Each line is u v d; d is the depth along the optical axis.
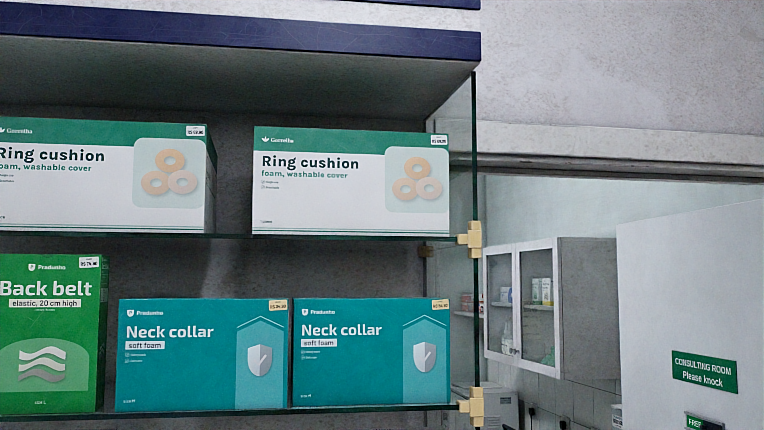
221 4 0.776
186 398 0.764
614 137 1.241
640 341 2.261
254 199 0.802
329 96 0.971
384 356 0.812
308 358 0.798
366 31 0.799
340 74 0.868
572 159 1.232
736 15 1.337
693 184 2.569
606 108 1.257
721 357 1.840
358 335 0.810
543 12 1.250
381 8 0.808
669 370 2.088
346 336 0.807
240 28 0.775
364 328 0.812
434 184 0.840
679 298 2.042
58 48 0.773
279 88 0.931
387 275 1.080
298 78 0.886
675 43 1.302
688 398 1.987
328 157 0.821
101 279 0.769
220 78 0.886
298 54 0.793
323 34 0.790
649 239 2.216
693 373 1.959
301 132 0.819
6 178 0.759
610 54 1.270
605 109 1.257
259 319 0.785
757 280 1.705
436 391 0.817
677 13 1.309
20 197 0.760
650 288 2.205
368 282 1.074
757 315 1.703
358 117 1.094
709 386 1.884
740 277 1.769
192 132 0.798
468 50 0.818
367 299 0.816
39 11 0.740
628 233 2.353
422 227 0.832
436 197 0.839
